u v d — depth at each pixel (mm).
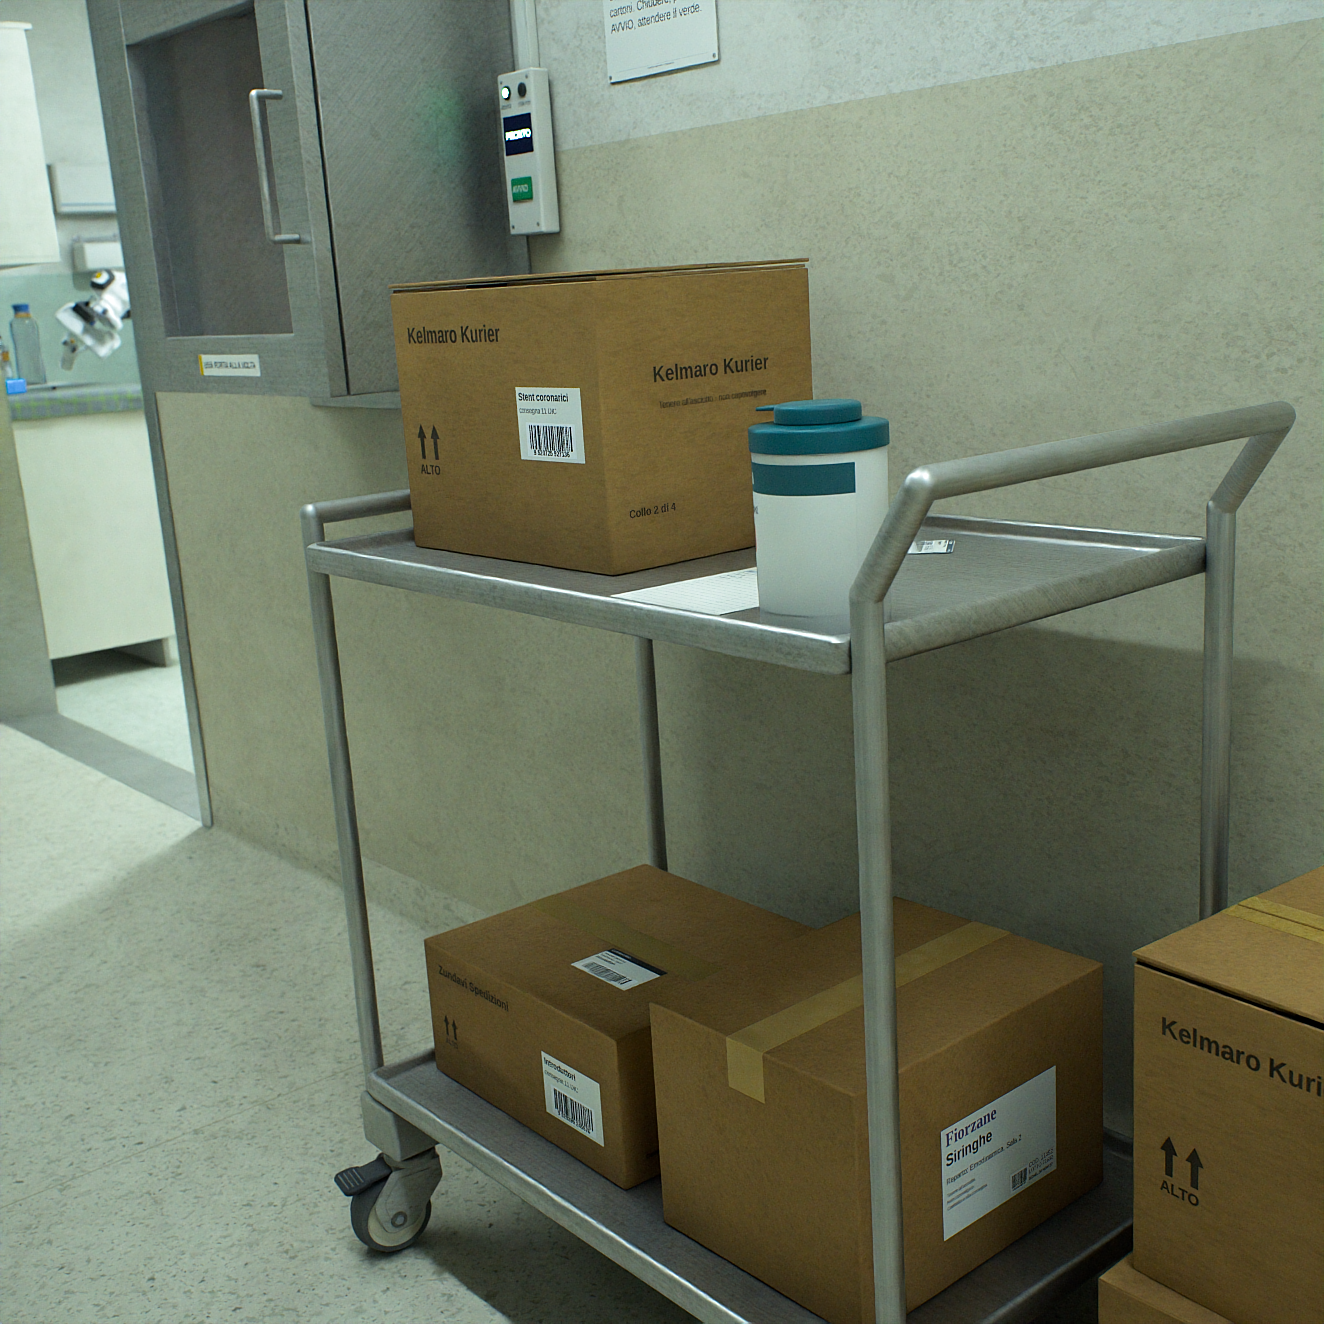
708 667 2158
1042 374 1652
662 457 1589
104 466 5033
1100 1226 1570
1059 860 1762
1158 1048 1289
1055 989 1538
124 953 2938
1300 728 1510
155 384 2594
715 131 1946
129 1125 2319
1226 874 1517
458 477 1740
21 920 3133
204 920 3070
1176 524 1567
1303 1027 1177
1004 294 1669
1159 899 1671
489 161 2272
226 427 3142
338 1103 2340
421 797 2839
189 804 3788
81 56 7094
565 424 1578
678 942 1870
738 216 1944
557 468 1603
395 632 2793
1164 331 1536
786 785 2084
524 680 2510
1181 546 1439
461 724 2683
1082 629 1677
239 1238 2021
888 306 1792
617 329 1530
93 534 5041
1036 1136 1550
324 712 1841
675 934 1894
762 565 1262
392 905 3000
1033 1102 1539
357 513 1820
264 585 3154
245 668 3300
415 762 2830
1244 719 1553
